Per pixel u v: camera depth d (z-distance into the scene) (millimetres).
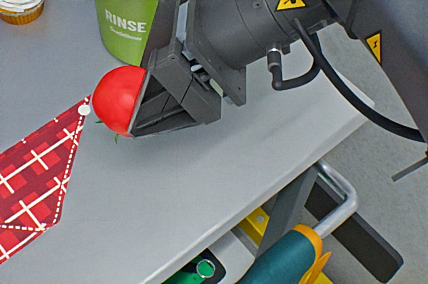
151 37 597
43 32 787
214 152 689
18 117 714
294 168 681
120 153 688
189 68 509
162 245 627
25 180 667
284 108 723
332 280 1460
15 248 623
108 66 757
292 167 679
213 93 537
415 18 334
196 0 535
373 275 1281
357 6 369
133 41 718
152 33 594
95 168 677
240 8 507
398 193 1117
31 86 739
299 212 934
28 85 740
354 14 374
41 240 629
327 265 1445
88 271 611
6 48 772
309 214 1401
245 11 504
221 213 647
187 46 496
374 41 357
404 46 329
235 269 1119
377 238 1217
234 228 1481
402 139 1042
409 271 1201
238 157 686
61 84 741
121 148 691
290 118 715
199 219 643
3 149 690
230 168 678
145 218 644
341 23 491
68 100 728
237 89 524
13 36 783
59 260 617
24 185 664
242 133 703
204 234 634
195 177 671
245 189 663
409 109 334
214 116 527
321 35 1081
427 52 318
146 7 669
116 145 694
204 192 661
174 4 573
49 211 647
